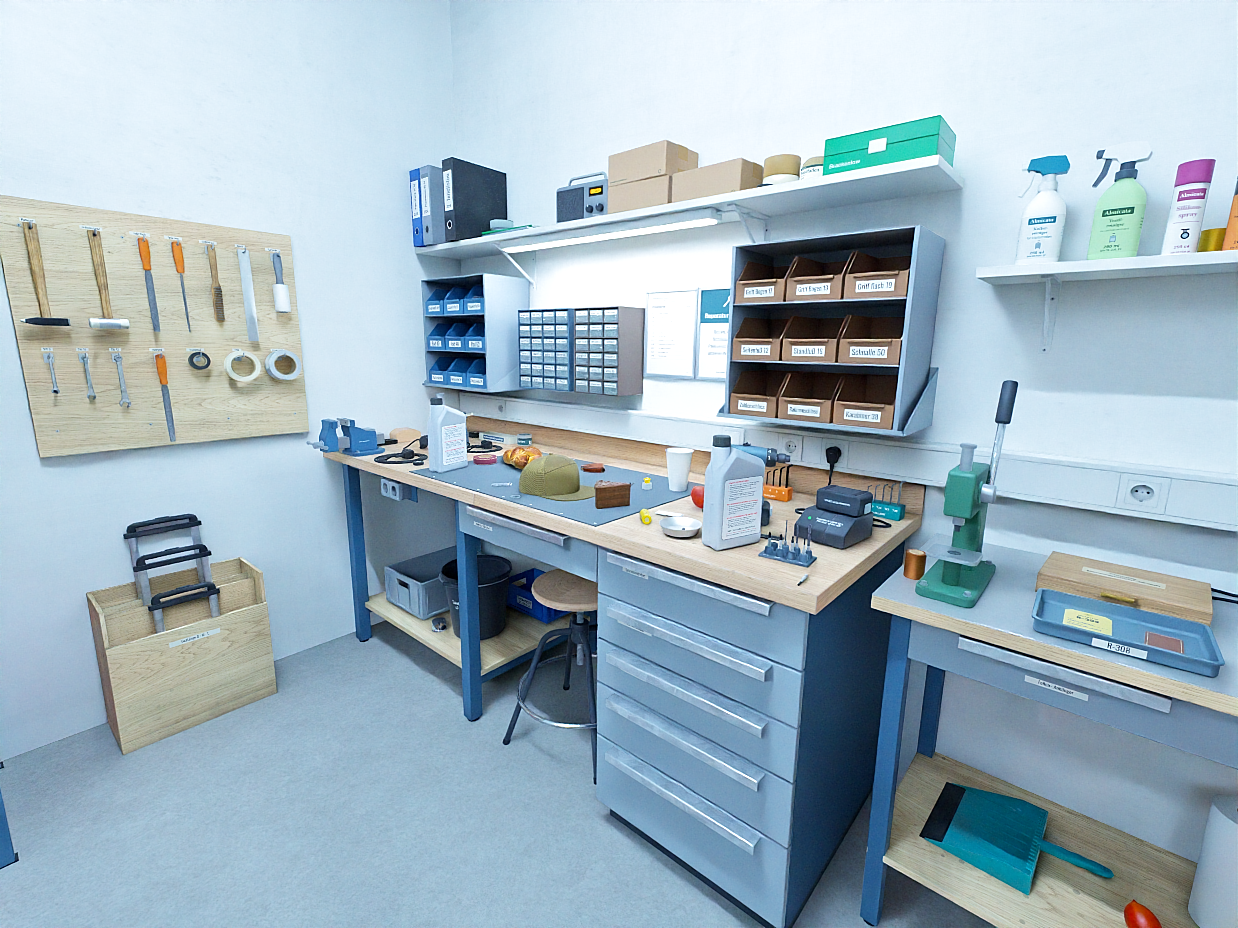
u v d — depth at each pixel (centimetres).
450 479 195.4
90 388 188.7
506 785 181.4
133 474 205.3
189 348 209.5
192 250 206.4
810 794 132.2
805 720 122.9
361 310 256.9
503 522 171.4
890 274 139.2
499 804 174.0
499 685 233.6
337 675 239.4
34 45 174.8
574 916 140.8
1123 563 138.0
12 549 185.6
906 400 145.1
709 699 131.2
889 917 141.9
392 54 252.2
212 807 172.3
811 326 171.6
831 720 136.6
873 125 159.8
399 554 287.4
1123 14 125.6
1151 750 139.7
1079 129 132.5
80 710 203.8
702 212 171.6
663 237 209.6
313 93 231.4
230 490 228.4
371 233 255.6
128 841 160.8
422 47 261.6
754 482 133.9
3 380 179.0
